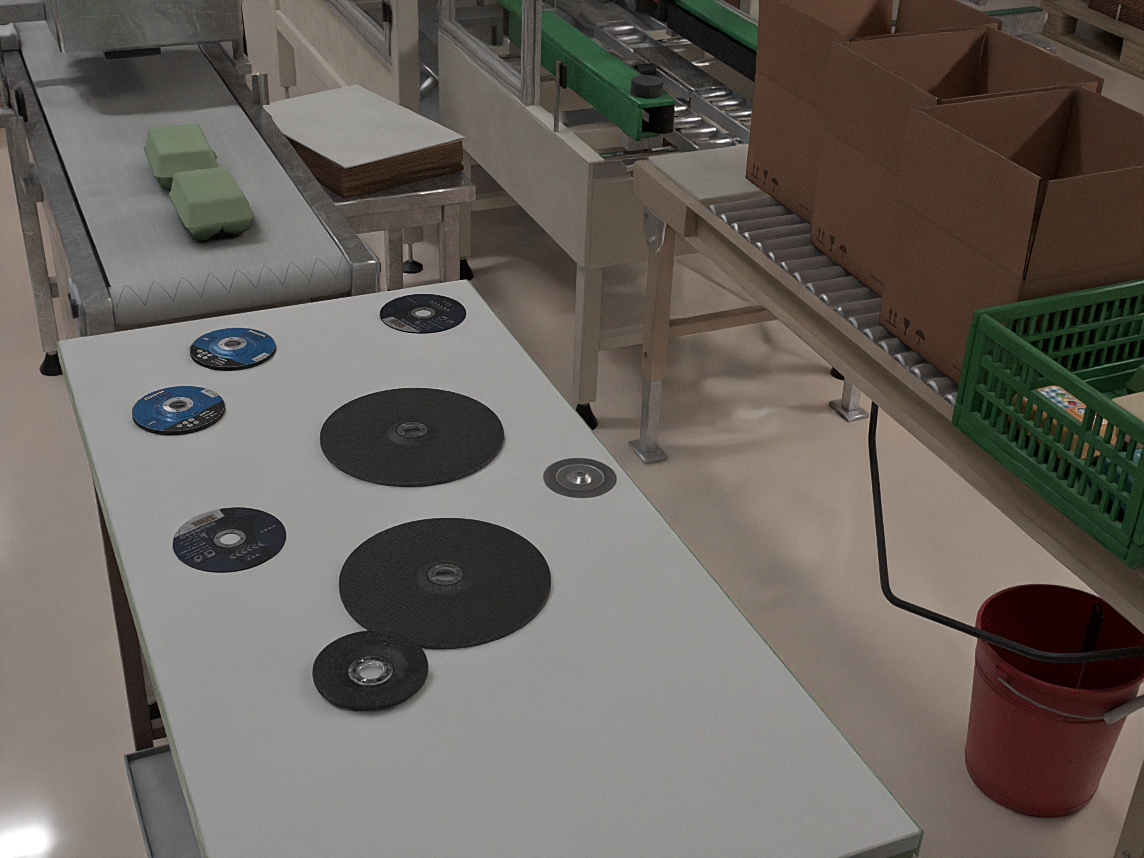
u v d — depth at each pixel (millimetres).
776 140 3003
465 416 1938
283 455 1855
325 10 4613
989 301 2301
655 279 3241
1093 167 2502
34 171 2576
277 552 1681
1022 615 2622
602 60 3466
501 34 5182
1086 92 2488
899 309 2524
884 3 3092
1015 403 2155
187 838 2241
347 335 2129
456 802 1368
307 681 1501
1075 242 2227
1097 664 2608
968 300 2348
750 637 1583
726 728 1463
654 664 1541
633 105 3254
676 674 1529
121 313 2159
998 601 2580
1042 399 2095
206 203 2270
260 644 1547
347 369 2045
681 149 3374
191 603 1601
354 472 1817
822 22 2769
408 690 1480
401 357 2079
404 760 1411
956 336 2394
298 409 1950
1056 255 2225
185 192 2296
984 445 2229
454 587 1625
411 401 1965
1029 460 2142
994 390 2281
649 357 3343
